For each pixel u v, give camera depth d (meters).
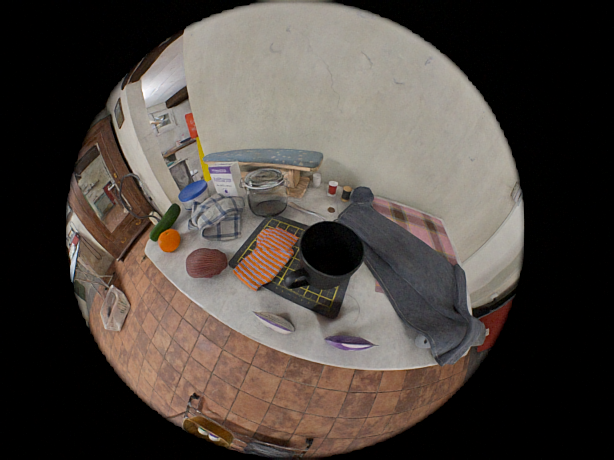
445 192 0.310
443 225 0.335
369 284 0.236
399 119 0.244
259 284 0.235
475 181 0.206
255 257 0.272
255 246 0.297
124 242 1.117
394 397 0.363
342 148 0.382
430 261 0.246
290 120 0.363
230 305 0.214
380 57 0.130
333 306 0.211
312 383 0.581
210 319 0.875
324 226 0.199
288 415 0.390
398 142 0.293
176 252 0.285
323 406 0.438
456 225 0.357
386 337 0.164
